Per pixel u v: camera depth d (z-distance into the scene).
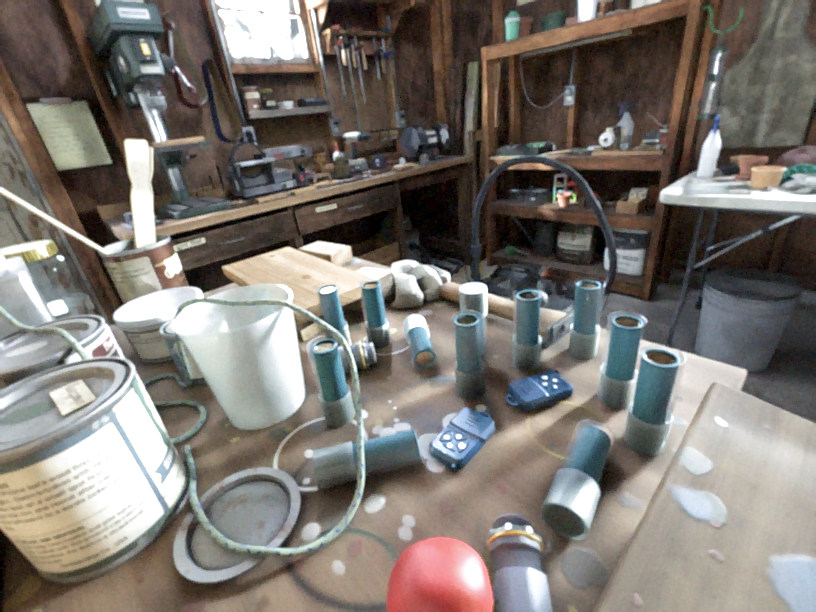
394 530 0.285
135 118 1.964
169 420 0.429
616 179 2.616
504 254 2.949
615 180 2.623
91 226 1.948
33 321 0.422
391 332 0.552
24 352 0.361
